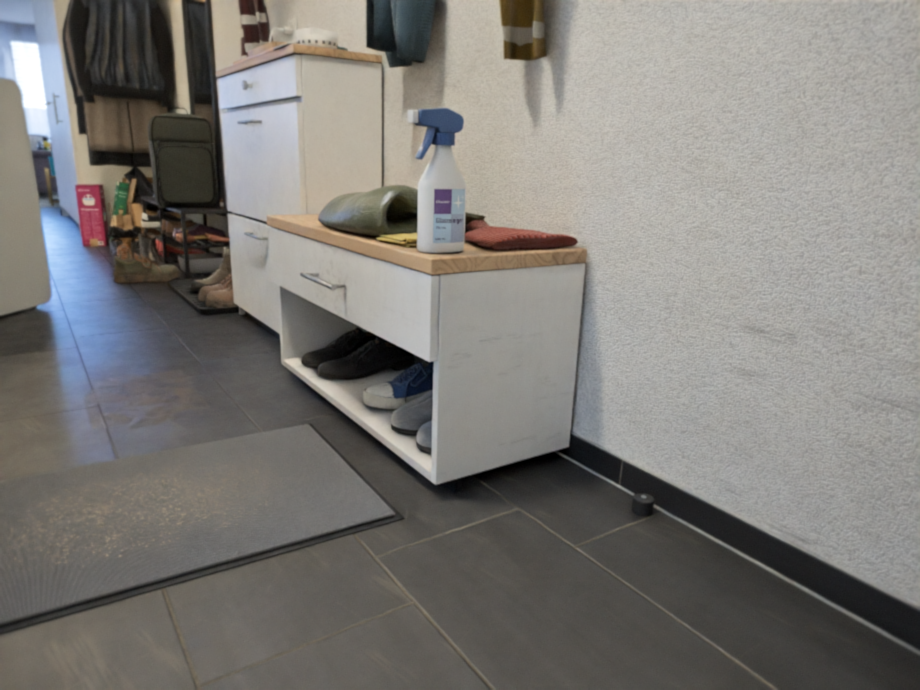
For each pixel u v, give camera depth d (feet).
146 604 3.068
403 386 5.155
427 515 3.919
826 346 3.110
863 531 3.082
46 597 3.049
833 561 3.223
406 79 5.959
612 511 4.034
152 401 5.558
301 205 6.148
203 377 6.203
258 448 4.672
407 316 3.965
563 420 4.596
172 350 7.017
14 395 5.596
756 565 3.530
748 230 3.363
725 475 3.679
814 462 3.236
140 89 13.106
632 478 4.234
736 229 3.419
